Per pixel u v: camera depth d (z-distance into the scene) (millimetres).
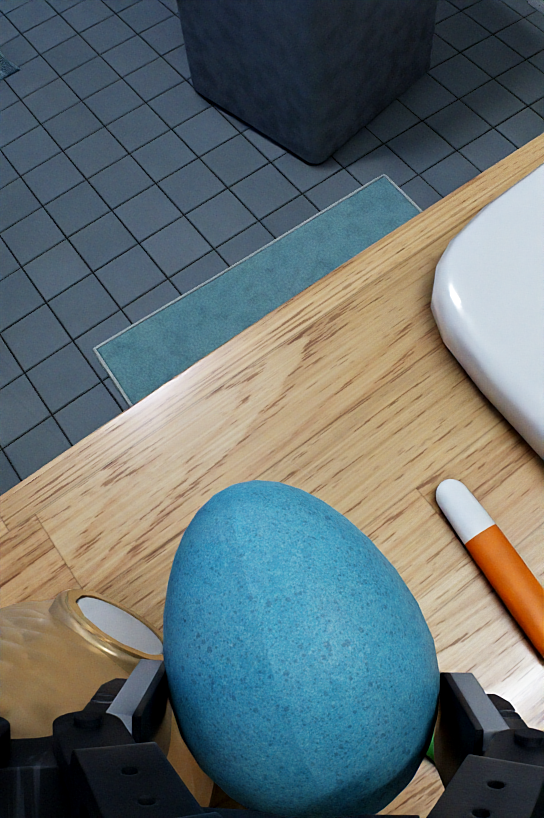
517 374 297
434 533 296
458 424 314
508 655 276
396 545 295
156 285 1376
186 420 322
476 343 304
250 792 148
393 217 1392
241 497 163
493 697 162
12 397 1302
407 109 1510
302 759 141
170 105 1553
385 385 323
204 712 148
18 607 219
